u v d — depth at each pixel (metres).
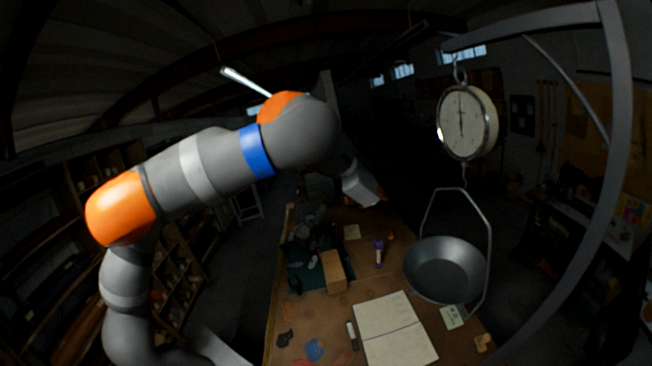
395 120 5.612
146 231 0.237
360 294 0.712
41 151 0.511
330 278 0.739
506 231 1.445
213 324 1.446
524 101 1.338
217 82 3.787
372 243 0.997
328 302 0.714
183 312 1.407
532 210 0.946
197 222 2.619
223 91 4.282
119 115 2.244
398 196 3.020
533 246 1.005
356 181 0.370
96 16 0.460
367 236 1.065
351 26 1.977
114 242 0.197
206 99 4.329
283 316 0.687
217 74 3.262
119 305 0.225
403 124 4.875
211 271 2.251
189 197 0.262
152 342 0.297
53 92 0.675
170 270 1.573
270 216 3.453
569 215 0.474
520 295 0.766
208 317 1.531
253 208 3.969
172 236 1.733
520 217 1.483
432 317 0.498
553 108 0.878
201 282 1.860
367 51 3.892
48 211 0.570
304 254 1.051
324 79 2.395
